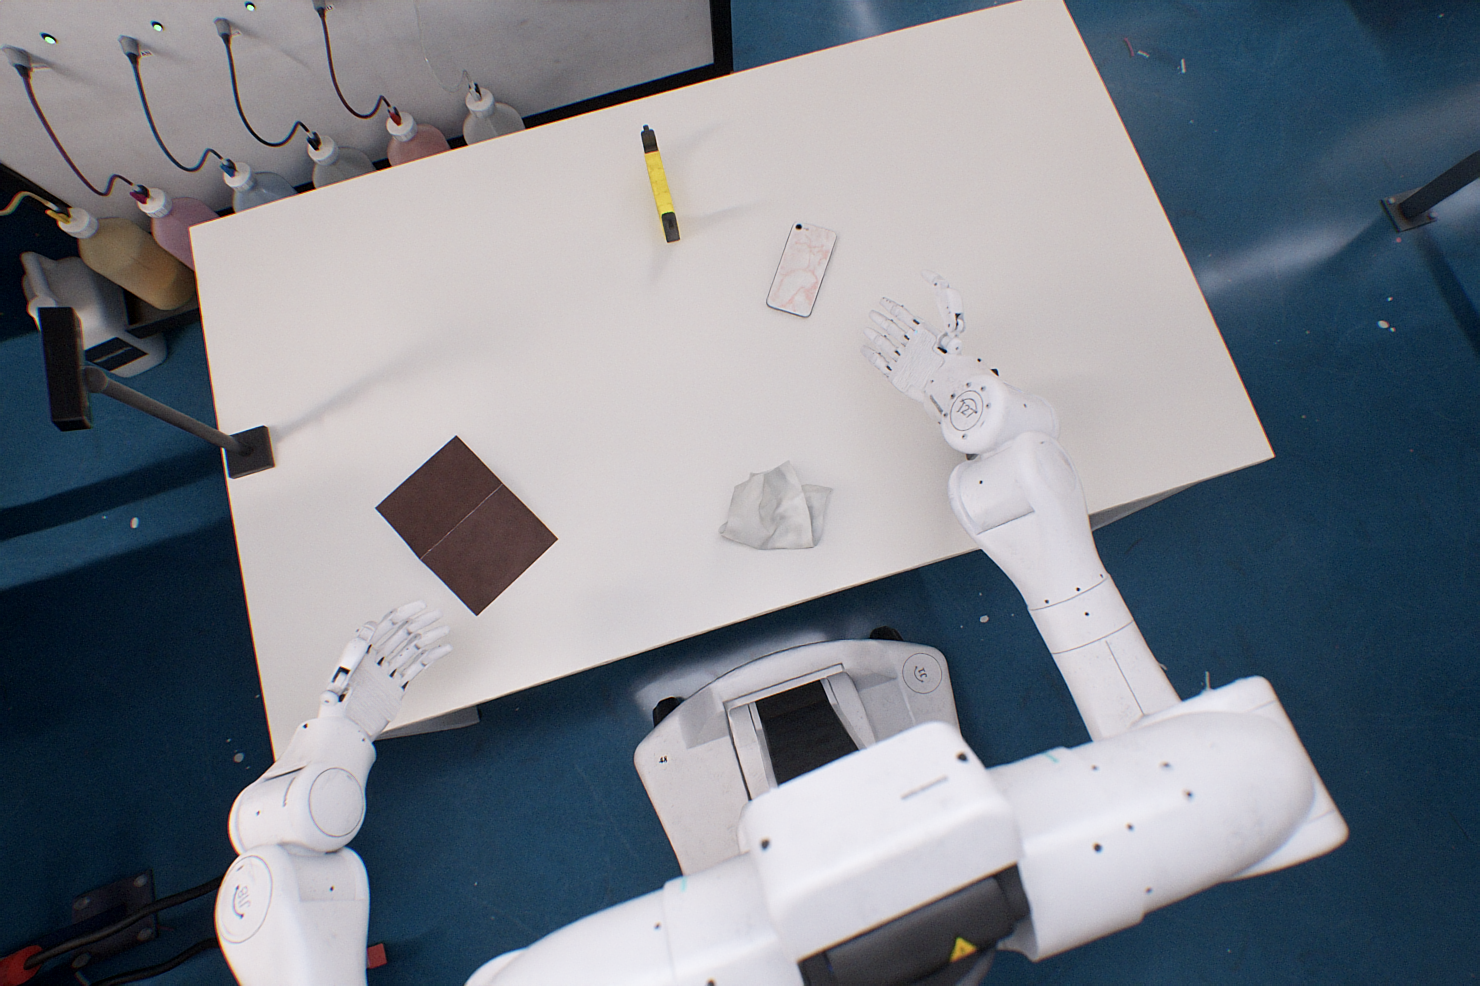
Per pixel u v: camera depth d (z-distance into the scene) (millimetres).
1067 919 448
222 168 1484
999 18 1308
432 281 1221
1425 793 1724
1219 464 1148
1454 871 1694
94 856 1728
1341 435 1892
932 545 1128
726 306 1208
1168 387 1173
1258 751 479
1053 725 1763
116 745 1775
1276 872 1693
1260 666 1783
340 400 1183
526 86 1703
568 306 1210
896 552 1127
